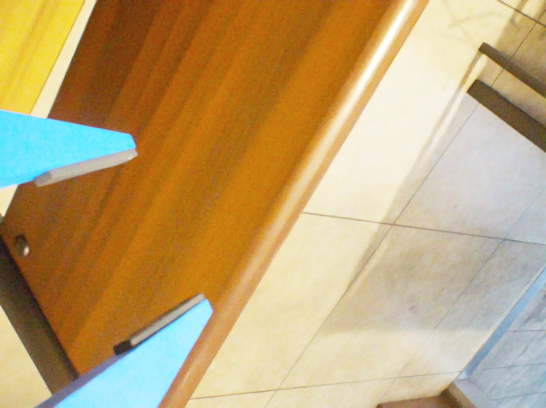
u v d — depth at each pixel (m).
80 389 0.143
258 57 0.351
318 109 0.325
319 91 0.325
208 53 0.374
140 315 0.398
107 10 0.433
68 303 0.443
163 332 0.172
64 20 0.379
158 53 0.400
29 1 0.363
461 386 3.101
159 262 0.390
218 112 0.367
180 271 0.379
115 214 0.418
